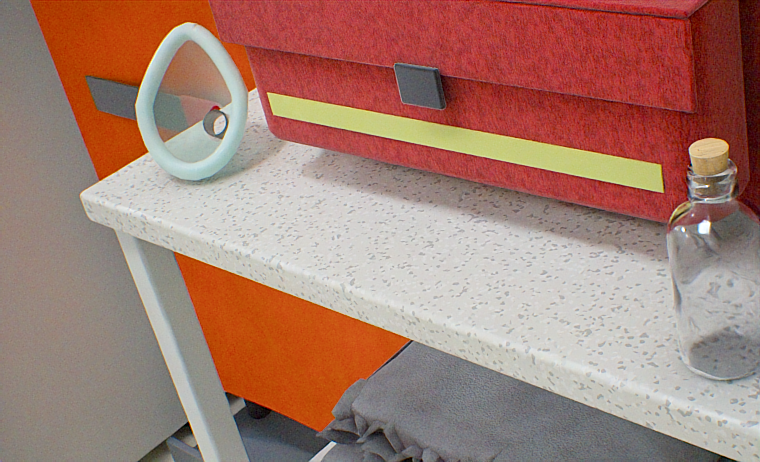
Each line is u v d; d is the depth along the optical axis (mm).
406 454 885
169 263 817
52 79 1477
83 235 1559
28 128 1467
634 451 818
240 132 750
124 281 1623
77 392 1606
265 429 1704
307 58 657
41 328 1543
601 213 635
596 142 554
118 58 1306
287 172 750
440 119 614
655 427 515
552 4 521
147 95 764
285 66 673
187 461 1648
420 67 590
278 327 1377
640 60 506
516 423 870
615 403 525
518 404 887
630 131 538
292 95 683
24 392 1545
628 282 578
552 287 587
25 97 1455
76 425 1616
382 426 909
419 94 599
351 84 645
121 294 1624
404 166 655
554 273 597
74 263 1558
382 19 594
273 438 1684
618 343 540
